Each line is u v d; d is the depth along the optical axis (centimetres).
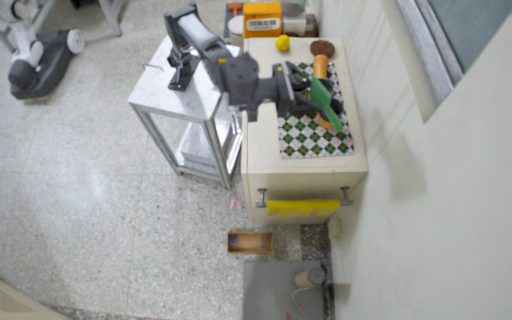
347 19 115.2
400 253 72.2
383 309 79.9
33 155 189.6
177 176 181.2
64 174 182.7
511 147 35.7
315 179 102.8
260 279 151.4
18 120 203.8
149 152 188.8
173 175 181.5
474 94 43.9
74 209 172.0
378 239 87.9
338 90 111.1
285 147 100.9
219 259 159.0
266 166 98.4
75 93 212.8
